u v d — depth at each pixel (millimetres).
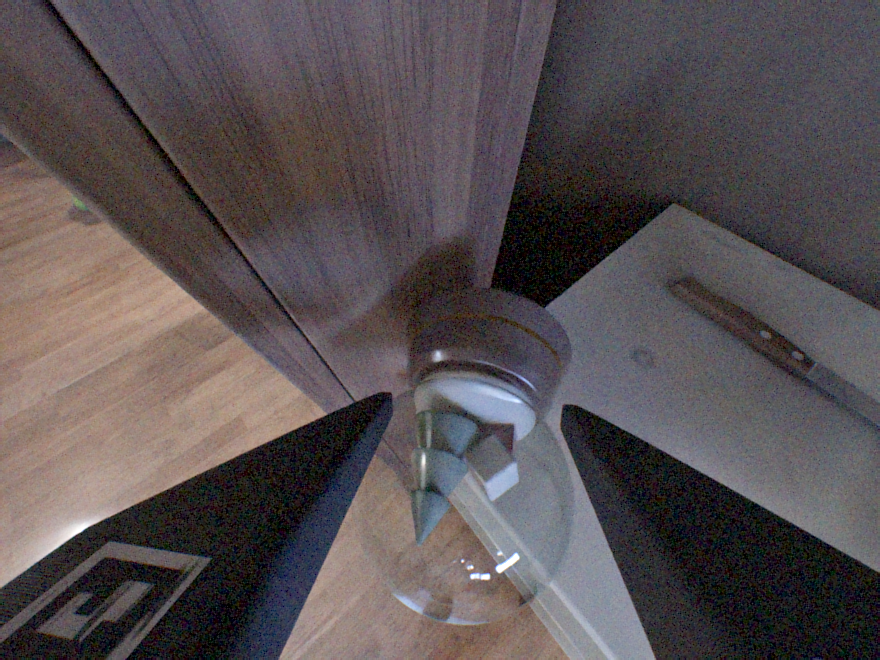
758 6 215
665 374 224
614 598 164
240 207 84
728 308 237
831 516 179
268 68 68
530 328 126
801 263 272
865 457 194
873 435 200
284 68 70
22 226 1532
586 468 79
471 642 747
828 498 184
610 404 215
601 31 289
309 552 56
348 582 810
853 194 229
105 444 1002
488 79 108
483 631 756
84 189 63
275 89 72
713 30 236
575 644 412
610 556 173
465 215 154
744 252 277
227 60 63
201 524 52
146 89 59
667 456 72
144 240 75
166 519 53
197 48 60
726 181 280
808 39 207
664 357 230
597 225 403
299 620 776
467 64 99
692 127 277
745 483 189
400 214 125
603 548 175
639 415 210
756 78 233
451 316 132
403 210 124
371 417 91
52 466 974
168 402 1065
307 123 81
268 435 1000
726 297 254
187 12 56
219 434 1007
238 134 73
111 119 59
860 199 228
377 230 123
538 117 383
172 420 1034
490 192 156
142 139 63
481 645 744
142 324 1226
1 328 1237
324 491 62
